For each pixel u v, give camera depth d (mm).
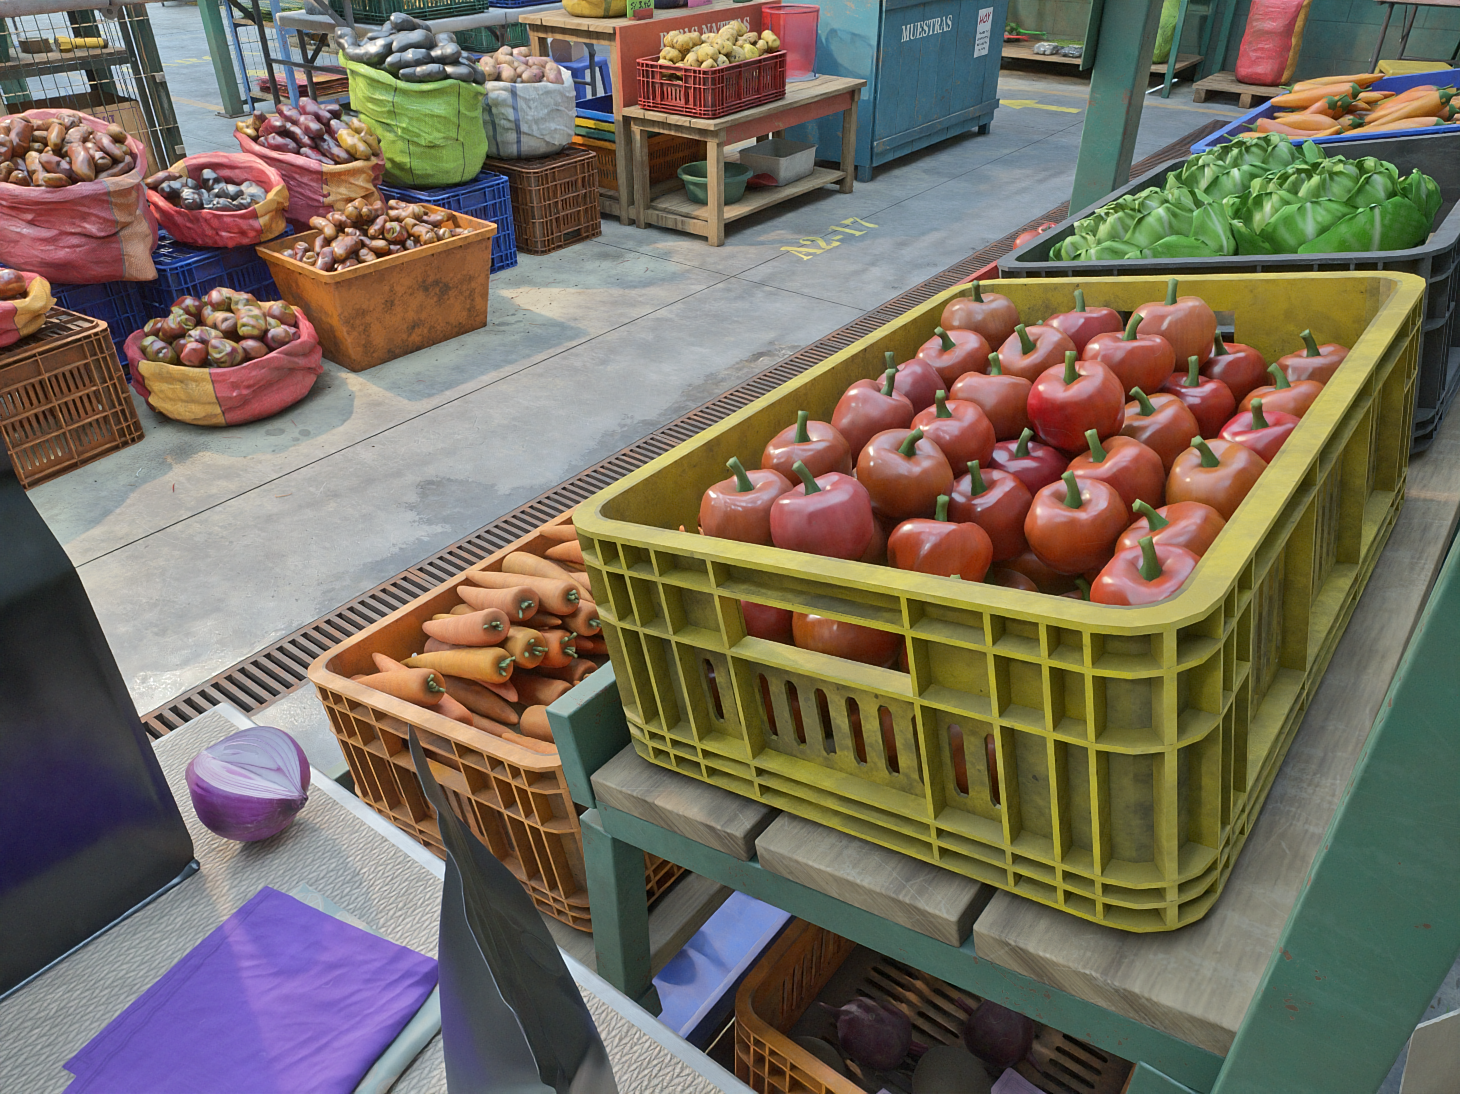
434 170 3572
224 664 2026
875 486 628
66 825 589
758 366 3174
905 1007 1222
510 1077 396
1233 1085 371
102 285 2952
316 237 3243
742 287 3741
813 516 574
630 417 2894
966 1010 1174
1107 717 450
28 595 538
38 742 562
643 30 4014
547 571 1072
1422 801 284
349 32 3533
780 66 4112
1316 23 6414
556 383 3078
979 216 4443
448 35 3554
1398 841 293
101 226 2736
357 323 3063
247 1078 543
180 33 8834
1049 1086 1144
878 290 3711
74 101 4482
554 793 793
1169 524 573
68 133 2751
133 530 2423
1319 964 327
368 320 3087
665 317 3506
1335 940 320
